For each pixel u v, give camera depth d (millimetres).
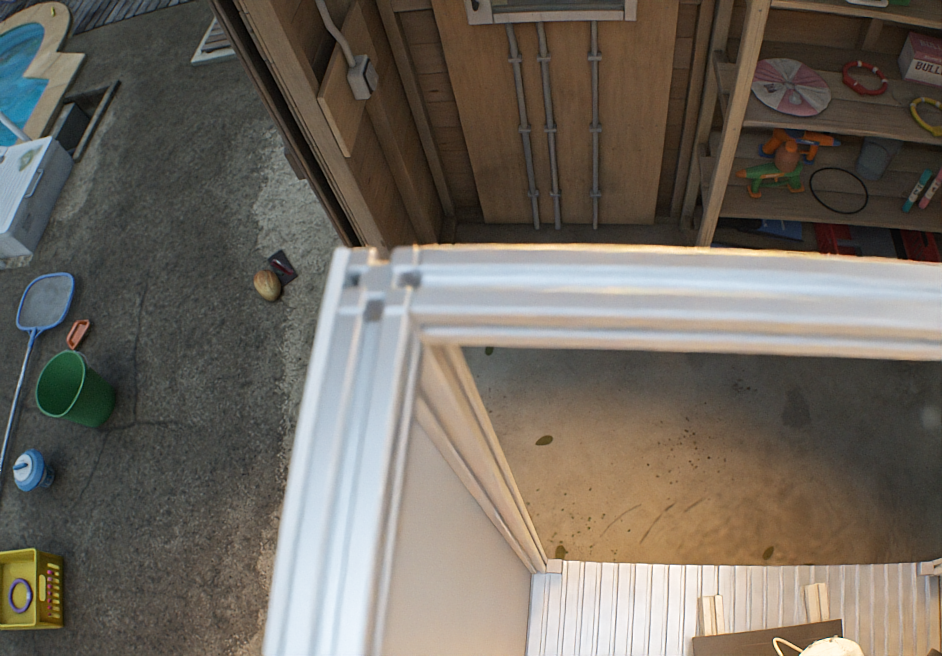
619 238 2362
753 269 229
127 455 2322
